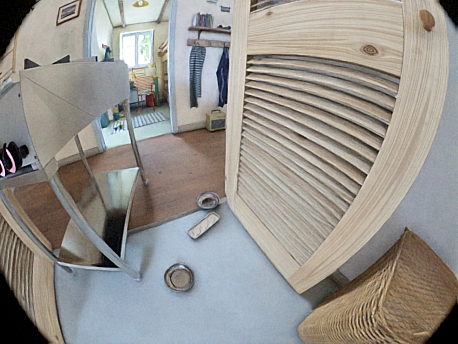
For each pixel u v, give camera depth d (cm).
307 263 48.0
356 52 20.6
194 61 156.4
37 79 10.2
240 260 72.7
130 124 85.5
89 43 84.4
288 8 28.3
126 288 48.9
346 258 33.1
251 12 40.1
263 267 69.6
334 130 33.5
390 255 25.6
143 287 52.3
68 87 23.2
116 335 25.8
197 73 164.3
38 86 11.3
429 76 9.3
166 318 42.3
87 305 31.1
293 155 47.2
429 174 22.1
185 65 161.9
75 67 23.9
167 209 97.0
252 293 57.7
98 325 25.3
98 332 22.0
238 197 86.1
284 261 60.7
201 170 136.1
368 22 14.8
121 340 24.7
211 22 135.2
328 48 25.6
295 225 51.1
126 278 53.4
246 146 69.7
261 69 47.8
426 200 23.1
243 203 82.5
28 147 12.0
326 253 39.7
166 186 115.5
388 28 11.9
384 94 20.4
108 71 47.3
